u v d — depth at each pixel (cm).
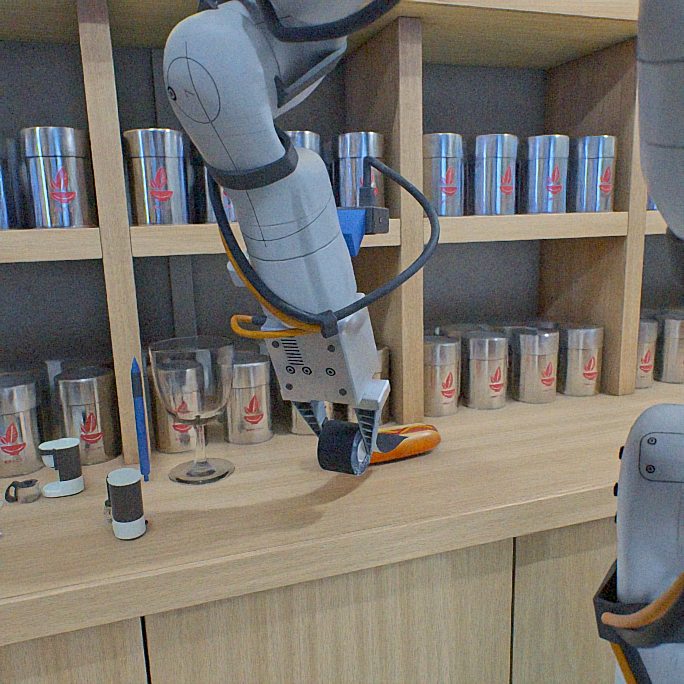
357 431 55.5
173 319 91.8
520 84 103.2
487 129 102.8
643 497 31.8
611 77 90.4
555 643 68.0
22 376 73.6
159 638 53.3
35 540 56.4
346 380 49.0
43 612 48.2
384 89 80.0
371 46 82.7
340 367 48.3
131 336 70.8
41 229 67.1
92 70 64.8
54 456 64.0
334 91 93.8
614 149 87.5
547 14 75.0
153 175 69.0
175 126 86.5
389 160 80.5
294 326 45.4
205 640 54.7
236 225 72.4
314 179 41.1
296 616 57.2
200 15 34.6
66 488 65.1
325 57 38.5
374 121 84.1
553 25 79.6
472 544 60.1
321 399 51.5
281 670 57.7
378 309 89.0
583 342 93.3
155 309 90.7
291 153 38.5
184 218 71.8
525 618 66.0
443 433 81.0
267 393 79.3
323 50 38.1
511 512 60.9
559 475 67.0
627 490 32.5
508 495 62.6
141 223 70.3
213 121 36.4
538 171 85.2
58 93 82.0
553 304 107.8
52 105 82.0
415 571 60.4
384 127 81.1
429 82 98.2
